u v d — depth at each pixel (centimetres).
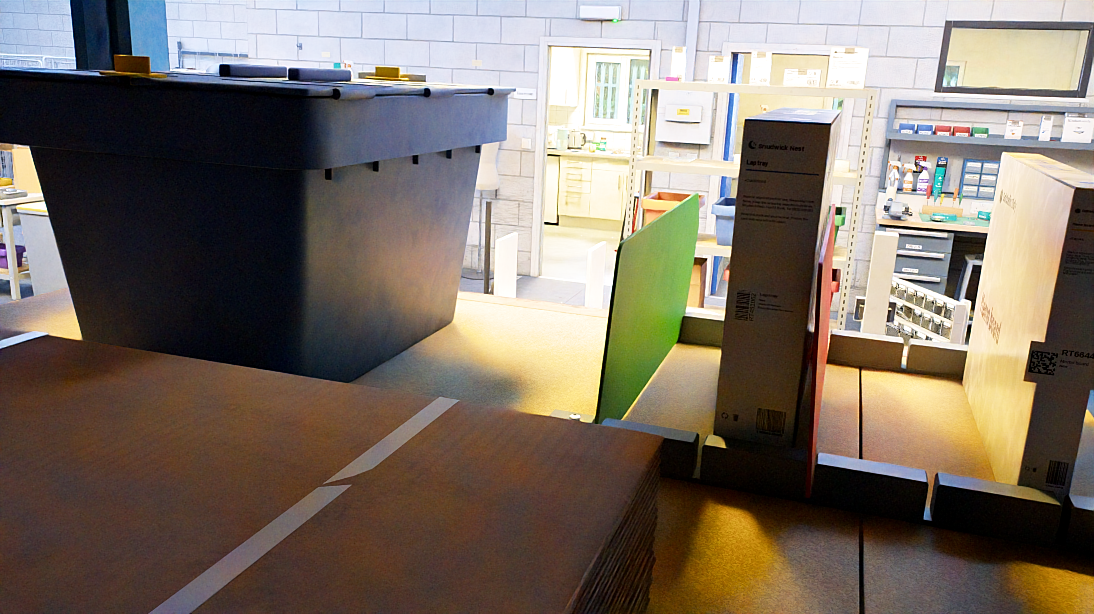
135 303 74.1
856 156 716.6
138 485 38.7
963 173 676.3
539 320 102.9
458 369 85.0
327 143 63.7
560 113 1123.3
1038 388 57.8
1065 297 56.1
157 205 70.0
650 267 73.1
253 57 868.0
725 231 488.0
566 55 1073.1
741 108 1053.5
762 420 63.5
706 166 477.7
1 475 39.2
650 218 499.1
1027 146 654.3
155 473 39.9
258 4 853.4
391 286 83.2
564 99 1085.9
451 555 34.3
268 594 31.3
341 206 71.4
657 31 743.5
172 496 37.9
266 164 62.9
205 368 53.6
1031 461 58.9
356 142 67.2
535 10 771.3
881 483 59.3
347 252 74.0
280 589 31.7
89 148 67.3
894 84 696.4
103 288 74.6
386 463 41.8
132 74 64.7
